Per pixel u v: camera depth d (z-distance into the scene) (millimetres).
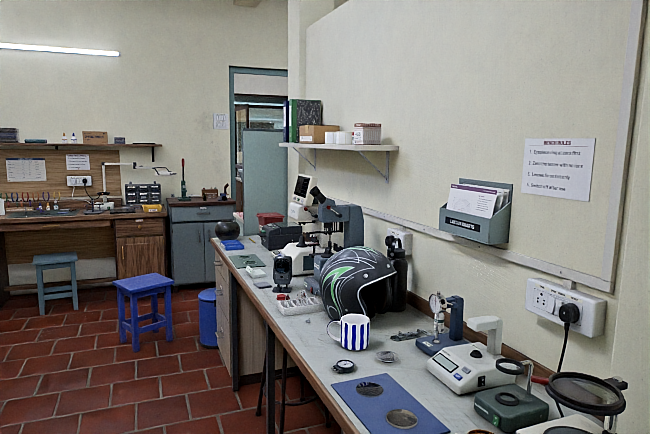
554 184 1180
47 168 4193
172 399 2589
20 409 2474
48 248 4279
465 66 1480
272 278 2158
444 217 1495
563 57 1142
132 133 4417
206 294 3204
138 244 4048
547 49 1185
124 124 4380
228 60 4634
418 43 1718
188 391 2673
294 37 2890
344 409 1110
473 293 1493
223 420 2401
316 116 2599
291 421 2400
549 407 1130
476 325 1225
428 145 1688
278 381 2801
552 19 1166
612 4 1019
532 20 1225
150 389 2689
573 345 1152
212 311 3170
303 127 2429
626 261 970
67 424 2350
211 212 4371
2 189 4092
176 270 4334
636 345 958
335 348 1436
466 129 1489
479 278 1463
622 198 1009
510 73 1305
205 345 3221
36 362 2994
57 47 4093
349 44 2265
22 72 4027
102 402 2550
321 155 2676
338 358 1370
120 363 2996
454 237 1546
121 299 3247
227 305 2674
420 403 1132
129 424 2357
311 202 2147
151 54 4373
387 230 1908
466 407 1125
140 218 4025
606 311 1065
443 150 1606
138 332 3148
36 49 4014
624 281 976
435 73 1629
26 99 4068
